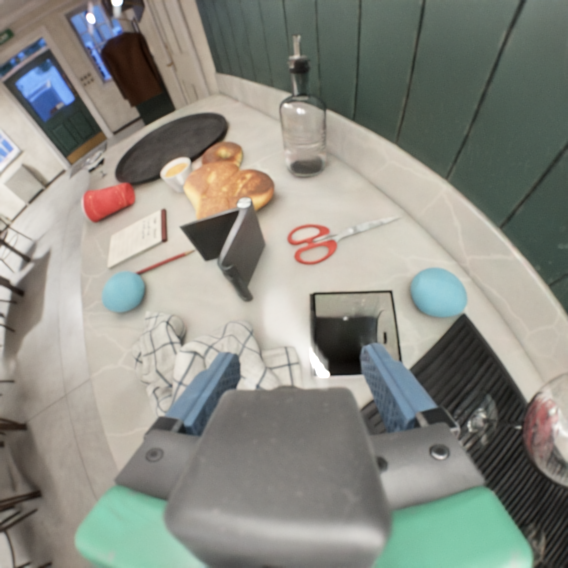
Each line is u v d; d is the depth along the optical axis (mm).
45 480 833
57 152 2638
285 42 287
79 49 1603
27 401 1129
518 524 106
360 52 202
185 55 807
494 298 237
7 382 1122
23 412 1083
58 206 2359
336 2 159
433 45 126
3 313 1614
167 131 580
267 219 352
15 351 1366
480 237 221
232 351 209
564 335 142
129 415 242
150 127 648
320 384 241
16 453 910
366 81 233
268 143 456
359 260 302
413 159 259
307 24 221
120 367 273
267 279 305
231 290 305
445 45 117
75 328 1380
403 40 146
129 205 431
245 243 263
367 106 266
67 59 1610
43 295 1606
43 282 1689
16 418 1057
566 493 100
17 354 1347
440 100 169
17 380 1223
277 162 418
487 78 109
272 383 208
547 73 65
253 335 258
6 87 1282
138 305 313
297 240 327
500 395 192
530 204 143
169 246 355
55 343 1345
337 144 376
